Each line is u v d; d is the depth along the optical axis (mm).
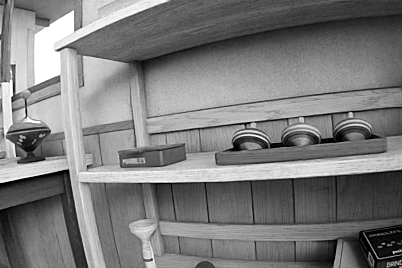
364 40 552
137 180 510
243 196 717
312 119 625
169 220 824
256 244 710
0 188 680
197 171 455
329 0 459
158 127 797
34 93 1080
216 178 441
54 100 1029
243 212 720
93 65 917
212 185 753
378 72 546
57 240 1107
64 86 582
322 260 632
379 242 433
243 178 422
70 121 580
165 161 545
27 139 788
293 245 665
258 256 710
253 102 683
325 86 607
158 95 808
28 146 812
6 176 645
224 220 745
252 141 463
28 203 1192
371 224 563
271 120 669
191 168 471
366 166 340
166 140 806
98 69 907
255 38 671
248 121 682
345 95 574
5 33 1298
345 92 581
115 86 878
